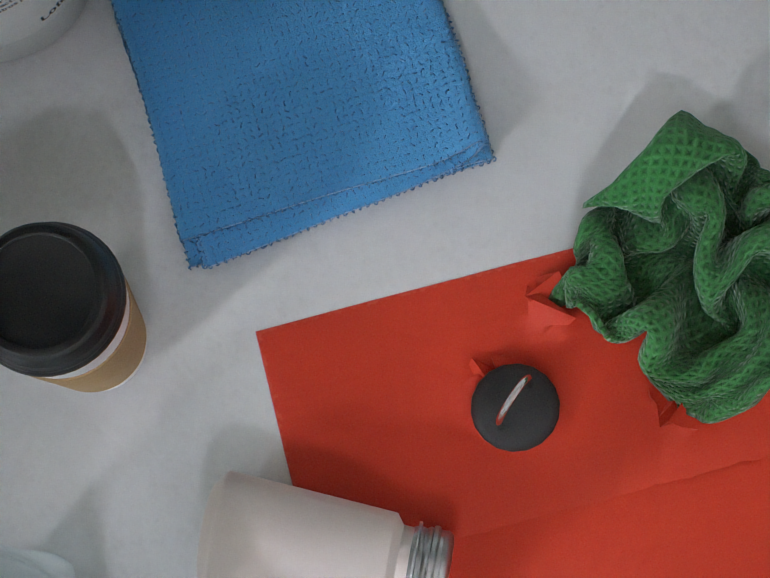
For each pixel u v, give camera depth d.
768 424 0.875
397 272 0.893
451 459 0.877
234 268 0.895
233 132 0.893
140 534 0.876
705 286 0.854
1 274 0.789
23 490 0.881
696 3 0.910
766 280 0.877
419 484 0.875
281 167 0.889
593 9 0.911
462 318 0.887
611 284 0.863
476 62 0.908
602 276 0.862
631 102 0.903
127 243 0.899
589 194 0.896
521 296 0.888
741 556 0.865
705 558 0.866
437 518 0.872
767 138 0.898
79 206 0.903
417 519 0.872
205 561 0.820
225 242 0.887
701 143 0.848
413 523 0.872
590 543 0.868
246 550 0.818
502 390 0.868
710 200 0.855
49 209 0.903
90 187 0.904
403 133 0.890
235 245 0.887
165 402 0.886
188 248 0.895
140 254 0.898
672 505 0.870
